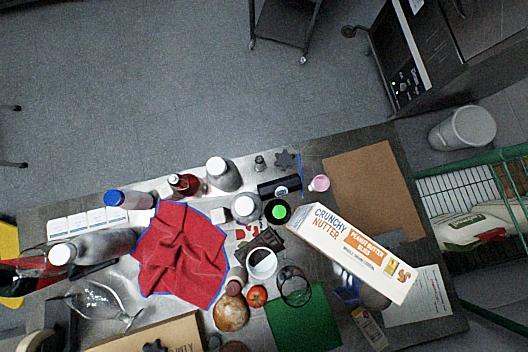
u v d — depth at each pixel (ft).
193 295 2.068
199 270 2.056
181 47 5.693
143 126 5.350
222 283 2.110
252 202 1.536
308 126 5.433
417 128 5.484
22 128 5.281
